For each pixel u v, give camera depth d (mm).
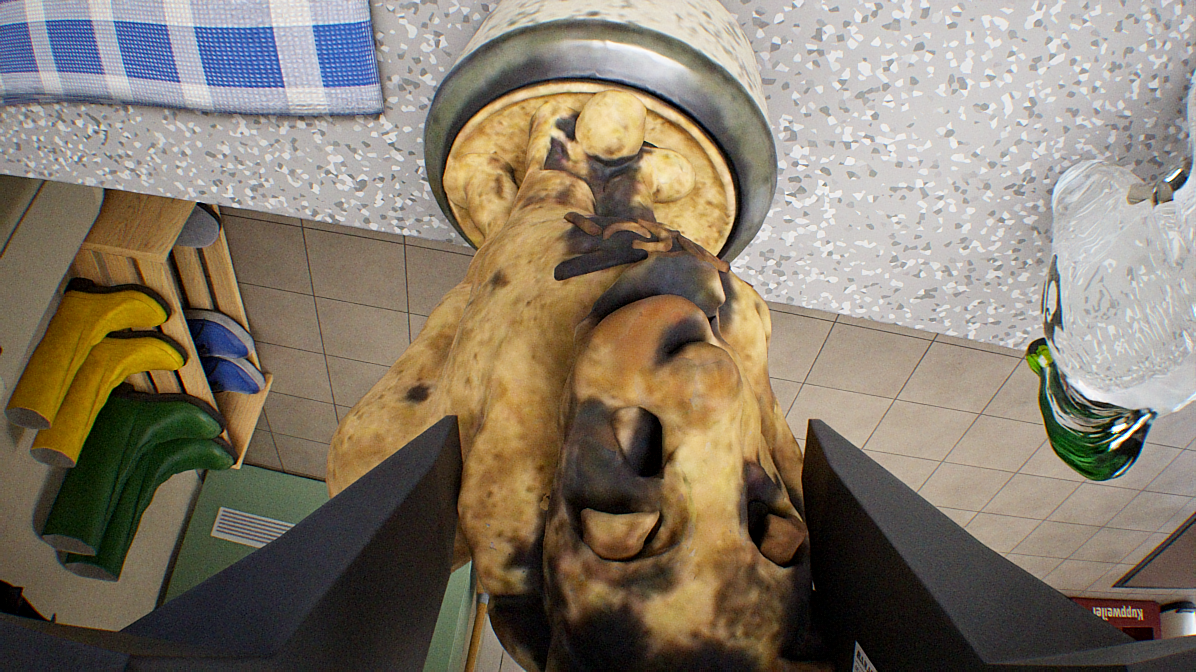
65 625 64
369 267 1708
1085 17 192
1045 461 1965
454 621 2230
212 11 211
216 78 229
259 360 2005
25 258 1072
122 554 1621
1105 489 2038
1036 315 277
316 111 238
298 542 90
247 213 1624
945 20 202
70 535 1457
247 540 2264
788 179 248
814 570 116
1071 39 198
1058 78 208
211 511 2298
